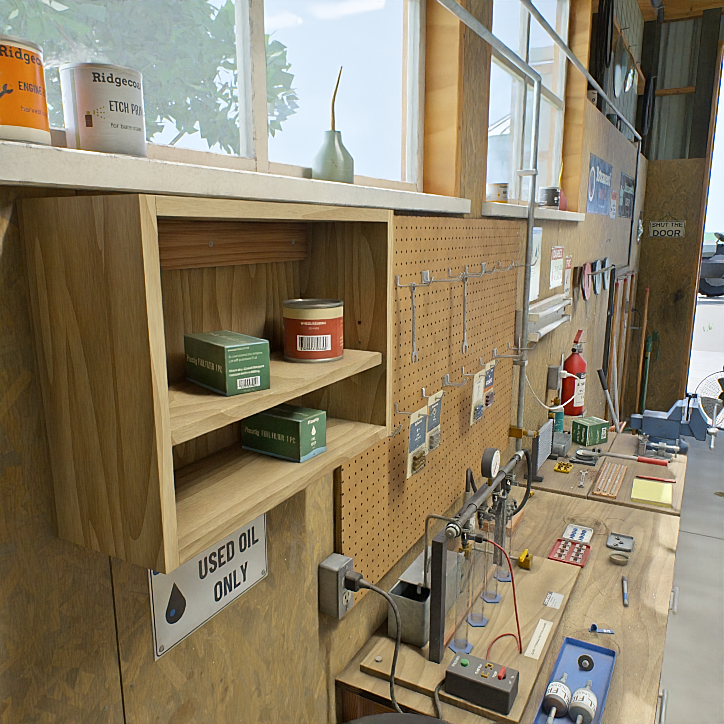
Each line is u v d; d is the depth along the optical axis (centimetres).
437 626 133.2
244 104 106.8
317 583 122.7
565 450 262.4
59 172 63.0
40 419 67.2
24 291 64.2
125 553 64.5
